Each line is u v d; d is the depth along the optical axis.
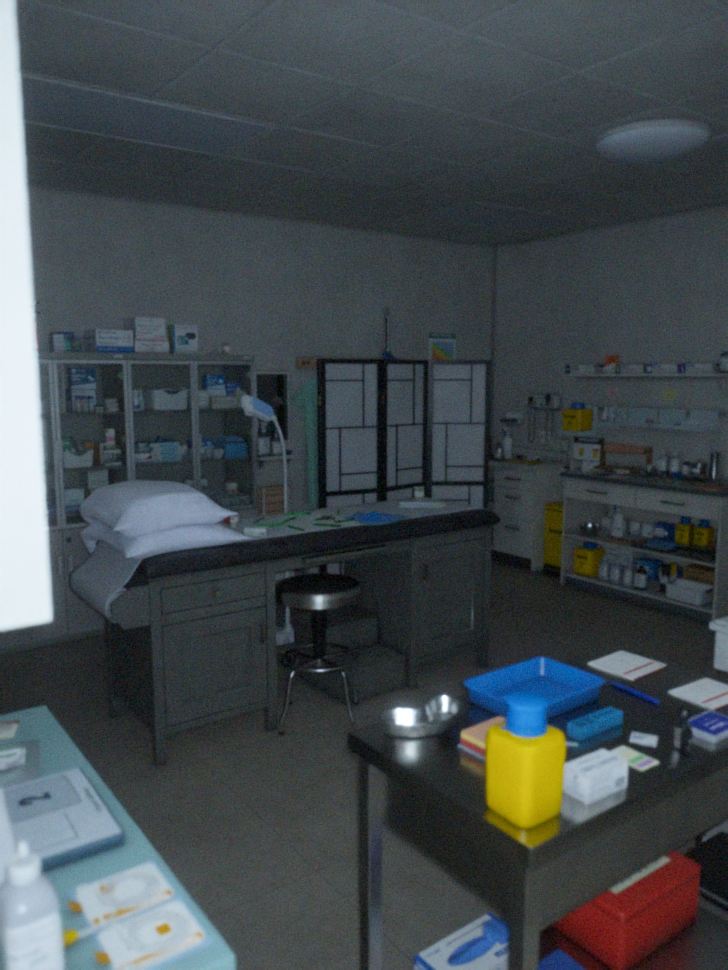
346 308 6.008
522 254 6.589
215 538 3.223
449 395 5.276
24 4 2.380
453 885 2.432
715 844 2.241
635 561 5.802
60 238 4.742
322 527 3.653
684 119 3.430
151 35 2.591
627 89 3.090
